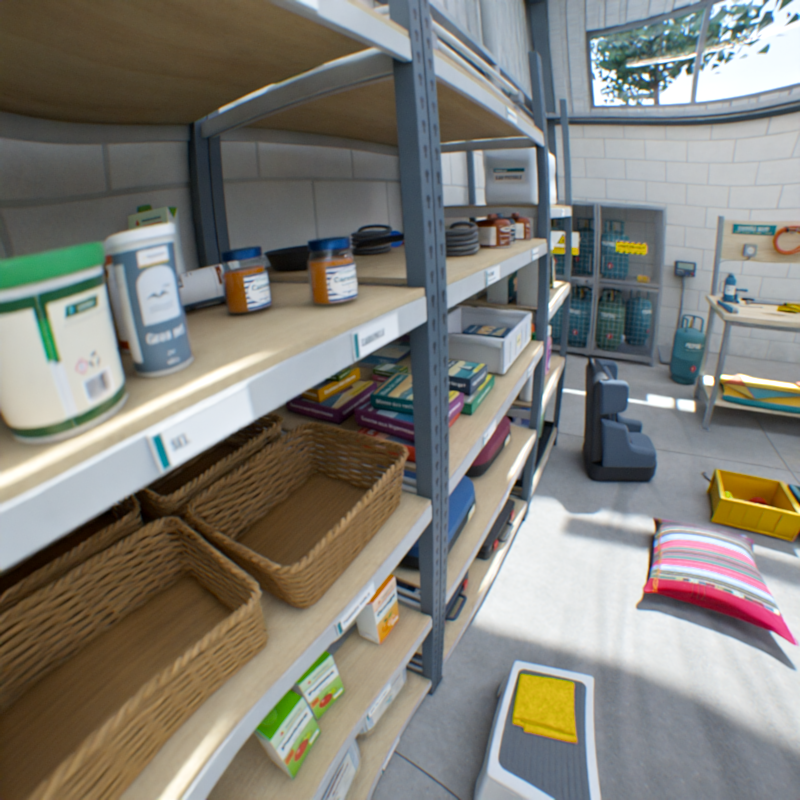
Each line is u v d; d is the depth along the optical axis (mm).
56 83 430
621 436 1933
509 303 1723
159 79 487
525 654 1190
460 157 2165
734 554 1239
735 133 2903
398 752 907
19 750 332
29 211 555
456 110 955
